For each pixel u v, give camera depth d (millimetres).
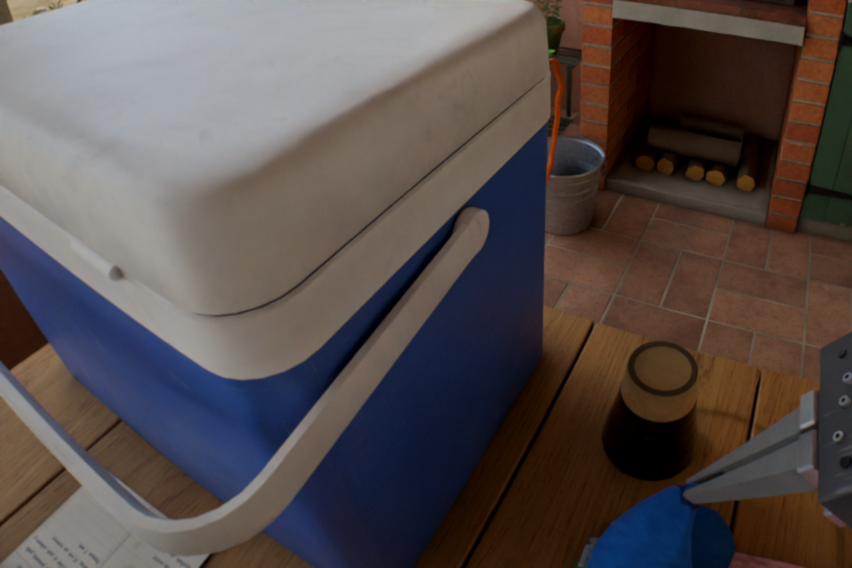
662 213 2041
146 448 408
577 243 1881
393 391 285
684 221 1997
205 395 230
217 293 183
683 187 2105
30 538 321
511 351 450
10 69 283
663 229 1954
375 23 348
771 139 2459
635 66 2266
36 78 268
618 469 429
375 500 285
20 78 268
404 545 327
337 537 279
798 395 492
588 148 1993
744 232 1937
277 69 276
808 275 1729
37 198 225
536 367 528
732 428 463
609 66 1941
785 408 480
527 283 453
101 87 255
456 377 358
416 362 304
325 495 255
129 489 372
